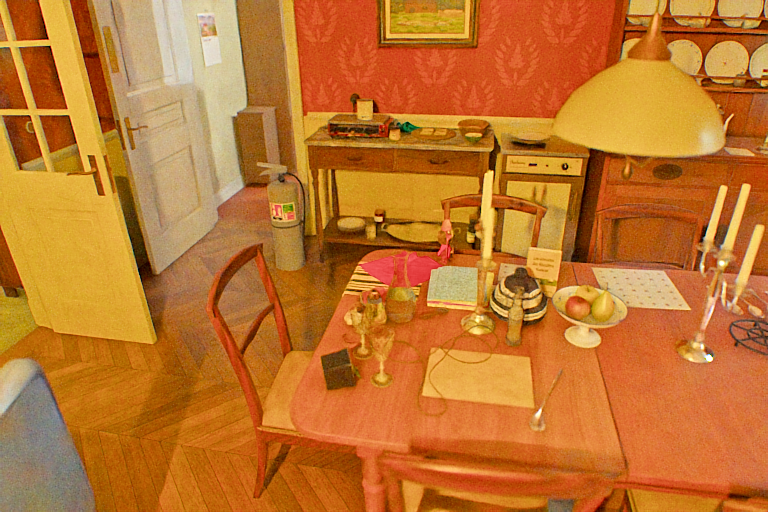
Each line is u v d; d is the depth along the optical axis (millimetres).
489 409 1332
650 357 1507
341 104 3601
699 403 1330
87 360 2713
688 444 1209
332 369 1374
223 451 2157
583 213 3464
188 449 2167
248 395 1678
